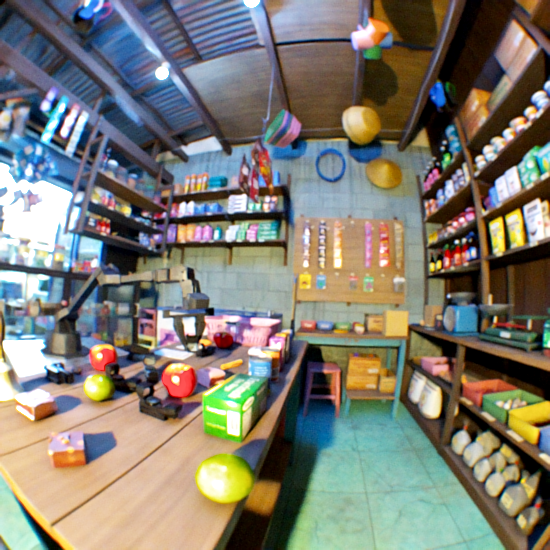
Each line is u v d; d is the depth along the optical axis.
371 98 1.671
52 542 0.158
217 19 1.160
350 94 1.670
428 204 2.015
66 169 2.160
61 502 0.102
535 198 0.725
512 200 0.824
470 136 1.107
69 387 0.343
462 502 0.603
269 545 0.554
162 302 2.653
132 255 2.645
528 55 0.383
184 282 0.616
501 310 0.862
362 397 1.705
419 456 1.080
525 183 0.706
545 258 0.778
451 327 1.268
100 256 2.140
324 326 2.057
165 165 2.871
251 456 0.267
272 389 0.532
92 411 0.291
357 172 2.345
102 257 2.168
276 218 2.403
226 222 2.580
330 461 1.155
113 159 2.787
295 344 1.133
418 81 1.338
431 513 0.606
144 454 0.229
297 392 1.150
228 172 2.645
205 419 0.315
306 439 1.420
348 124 1.594
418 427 1.442
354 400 2.096
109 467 0.182
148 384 0.358
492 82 0.885
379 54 0.900
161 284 2.678
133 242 1.907
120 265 2.449
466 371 1.448
